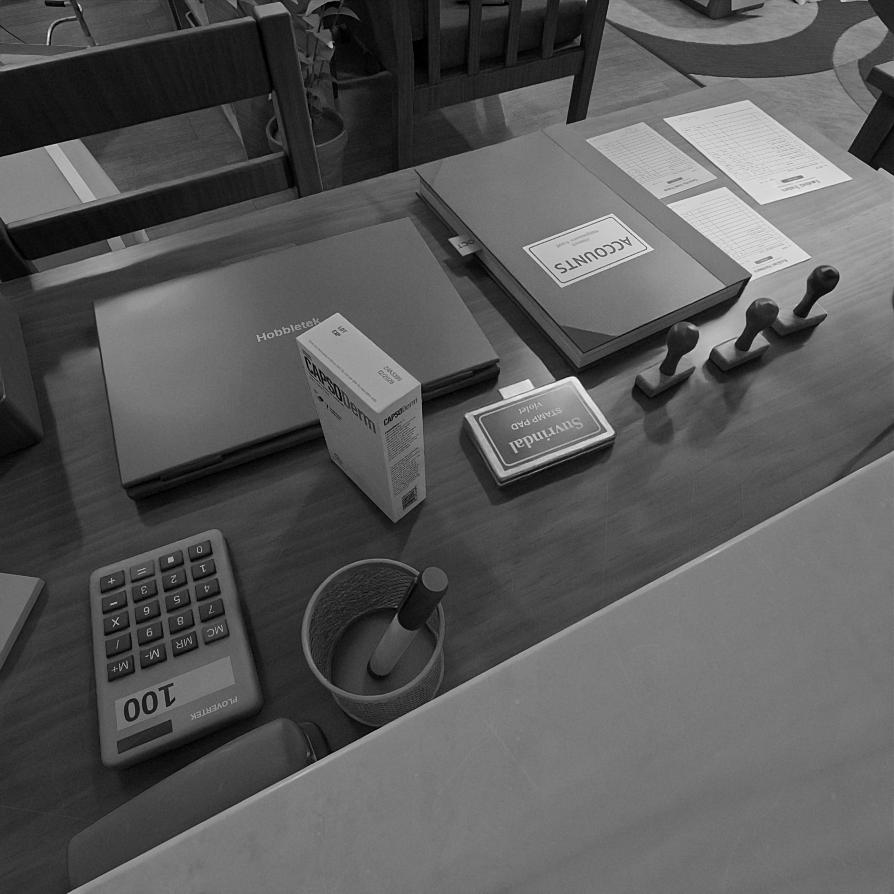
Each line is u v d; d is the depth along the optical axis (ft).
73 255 4.000
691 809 0.619
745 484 1.667
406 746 0.648
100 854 1.055
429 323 1.887
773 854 0.598
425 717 0.665
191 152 6.838
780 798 0.625
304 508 1.610
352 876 0.584
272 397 1.718
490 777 0.633
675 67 8.081
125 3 9.039
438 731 0.657
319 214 2.307
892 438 1.760
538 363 1.903
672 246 2.066
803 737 0.657
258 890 0.577
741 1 8.613
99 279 2.093
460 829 0.607
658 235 2.098
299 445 1.720
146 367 1.774
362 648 1.399
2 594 1.436
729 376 1.883
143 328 1.861
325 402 1.403
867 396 1.846
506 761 0.642
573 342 1.818
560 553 1.547
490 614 1.457
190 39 1.976
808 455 1.723
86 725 1.309
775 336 1.981
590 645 0.710
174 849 0.594
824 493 0.829
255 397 1.717
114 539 1.553
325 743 1.276
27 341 1.929
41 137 1.991
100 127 2.049
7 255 2.196
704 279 1.976
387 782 0.629
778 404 1.824
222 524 1.580
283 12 2.026
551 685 0.685
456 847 0.598
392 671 1.372
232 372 1.767
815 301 1.897
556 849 0.598
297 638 1.420
